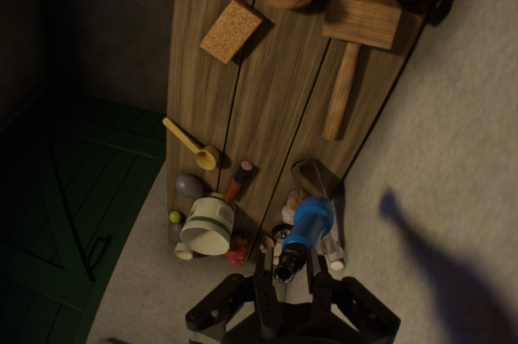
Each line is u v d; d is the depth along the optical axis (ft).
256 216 2.983
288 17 1.671
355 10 1.406
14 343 2.441
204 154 2.491
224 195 2.730
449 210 1.094
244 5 1.596
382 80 1.853
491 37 0.969
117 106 5.468
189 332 0.567
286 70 1.914
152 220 3.780
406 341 1.088
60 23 4.499
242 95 2.086
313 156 2.371
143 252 3.458
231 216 2.779
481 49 1.035
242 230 3.179
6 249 3.076
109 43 4.756
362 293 0.650
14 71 4.178
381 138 1.975
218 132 2.334
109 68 5.115
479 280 0.817
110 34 4.633
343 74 1.758
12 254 3.066
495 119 0.914
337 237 2.345
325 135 2.121
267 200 2.798
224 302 0.633
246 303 3.335
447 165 1.178
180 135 2.332
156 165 4.417
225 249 2.757
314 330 0.523
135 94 5.466
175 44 1.869
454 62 1.240
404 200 1.484
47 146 4.359
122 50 4.839
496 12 0.934
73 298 2.998
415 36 1.612
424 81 1.519
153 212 3.862
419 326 1.045
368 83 1.885
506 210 0.783
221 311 0.627
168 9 4.275
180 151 2.523
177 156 2.568
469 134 1.062
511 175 0.792
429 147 1.356
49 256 3.301
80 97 5.427
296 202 2.594
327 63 1.837
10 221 3.413
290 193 2.631
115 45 4.778
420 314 1.069
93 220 3.826
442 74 1.339
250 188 2.719
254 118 2.205
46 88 5.042
